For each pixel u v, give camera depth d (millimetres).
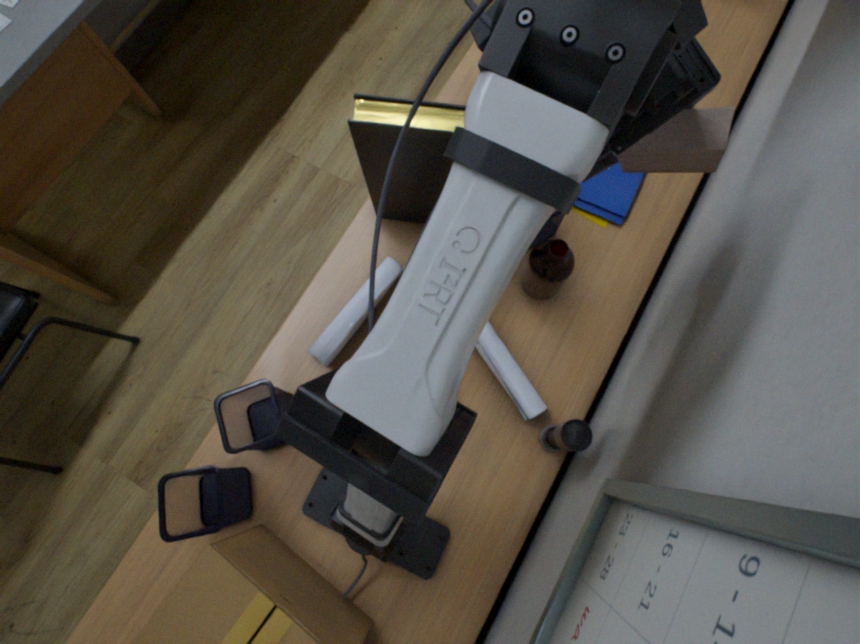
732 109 389
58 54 1499
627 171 503
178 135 1903
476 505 650
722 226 584
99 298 1642
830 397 248
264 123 1905
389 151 591
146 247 1773
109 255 1769
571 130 204
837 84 468
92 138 1913
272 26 2039
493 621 635
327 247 1749
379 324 240
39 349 1679
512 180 210
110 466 1561
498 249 219
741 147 698
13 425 1609
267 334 1666
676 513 300
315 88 1943
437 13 2028
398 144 335
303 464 673
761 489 262
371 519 436
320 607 550
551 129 206
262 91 1948
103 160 1883
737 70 828
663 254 741
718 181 723
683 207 761
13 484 1556
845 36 519
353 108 1911
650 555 321
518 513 646
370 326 366
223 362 1644
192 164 1865
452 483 659
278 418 593
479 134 214
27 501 1540
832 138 413
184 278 1734
